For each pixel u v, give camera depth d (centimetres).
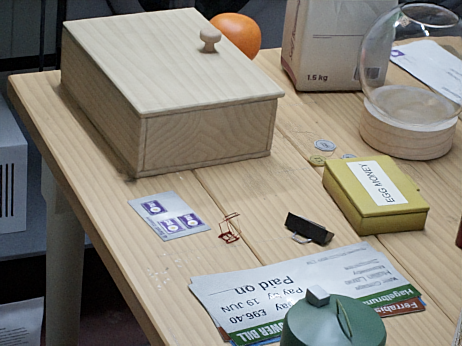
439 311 115.3
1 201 202.2
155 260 117.6
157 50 139.2
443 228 128.2
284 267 118.3
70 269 156.8
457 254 124.2
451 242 126.0
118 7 264.8
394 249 123.8
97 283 235.3
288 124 144.6
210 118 130.6
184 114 128.7
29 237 206.0
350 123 146.6
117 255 117.7
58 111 141.3
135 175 130.1
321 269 118.7
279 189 131.6
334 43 148.5
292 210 128.2
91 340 220.1
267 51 161.8
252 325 109.9
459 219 130.2
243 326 109.6
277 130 143.0
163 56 138.0
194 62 137.5
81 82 140.7
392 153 140.1
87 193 126.7
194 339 107.8
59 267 156.4
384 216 124.8
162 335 108.0
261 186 131.7
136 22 145.4
